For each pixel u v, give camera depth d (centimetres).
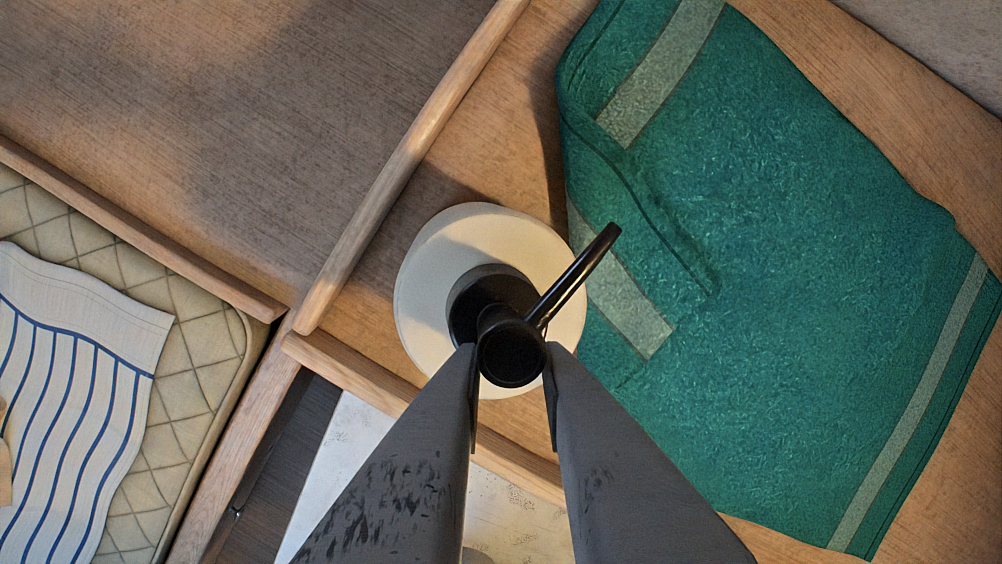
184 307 50.5
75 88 46.4
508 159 32.6
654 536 7.8
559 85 30.2
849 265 35.7
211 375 51.8
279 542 130.8
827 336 36.3
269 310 49.2
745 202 34.1
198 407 52.2
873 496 39.3
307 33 48.8
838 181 34.6
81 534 51.7
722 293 34.8
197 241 50.6
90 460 50.7
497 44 29.9
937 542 42.2
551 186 33.1
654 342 33.6
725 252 34.4
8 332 47.6
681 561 7.2
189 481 54.2
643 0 31.5
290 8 48.2
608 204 31.2
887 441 38.5
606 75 31.9
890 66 34.4
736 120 33.3
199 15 47.1
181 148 49.0
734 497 37.3
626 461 10.2
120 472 51.2
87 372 49.4
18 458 49.6
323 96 50.0
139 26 46.3
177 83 47.9
